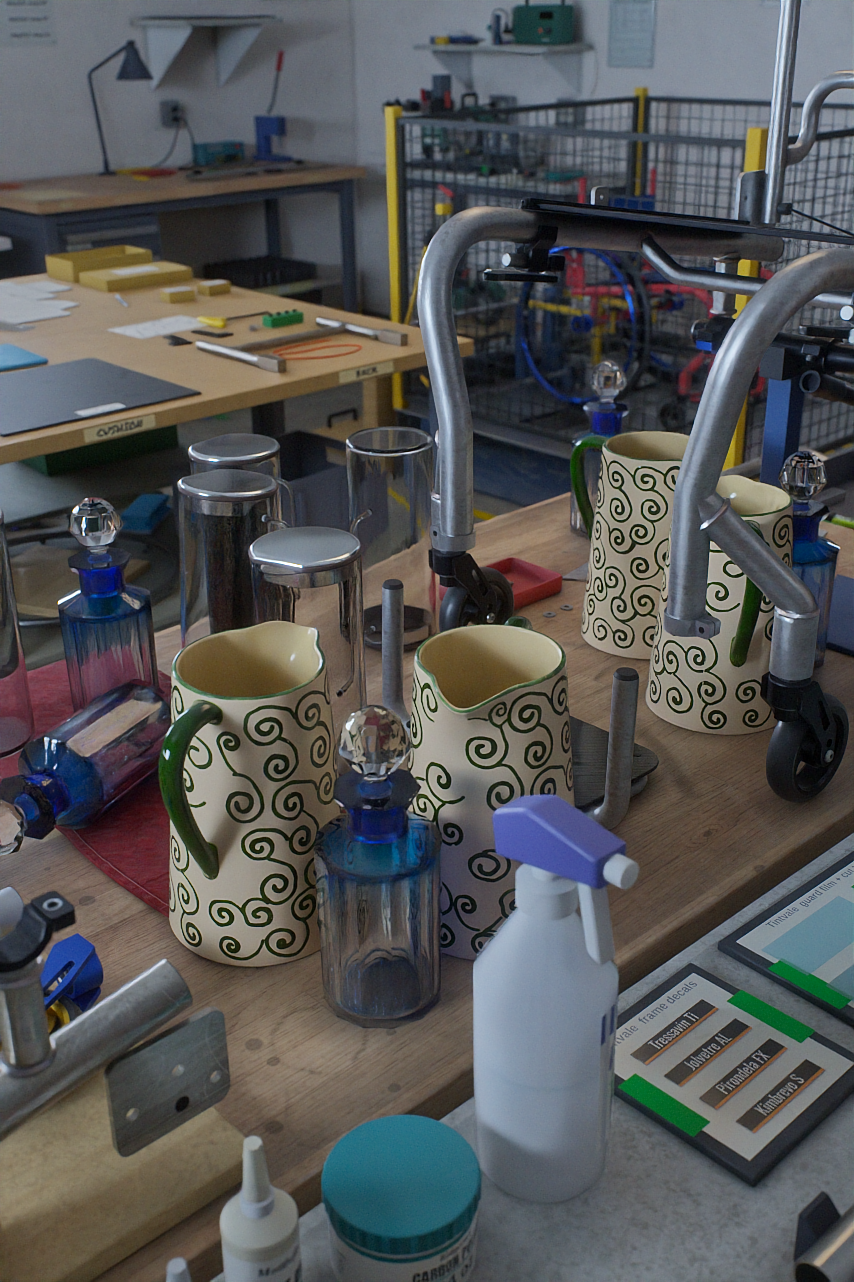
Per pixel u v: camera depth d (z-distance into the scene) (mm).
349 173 6052
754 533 1101
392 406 5068
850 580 1666
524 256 1344
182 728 918
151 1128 801
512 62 6010
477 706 934
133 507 3299
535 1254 787
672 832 1182
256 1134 874
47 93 5759
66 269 3834
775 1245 791
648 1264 780
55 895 736
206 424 5641
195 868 1005
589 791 1198
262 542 1170
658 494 1427
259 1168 699
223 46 6178
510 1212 815
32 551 3115
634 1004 969
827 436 4149
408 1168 770
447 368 1258
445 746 976
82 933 1066
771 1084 895
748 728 1334
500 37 5719
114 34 5881
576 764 1243
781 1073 904
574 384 5062
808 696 1141
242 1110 893
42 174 5846
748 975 1008
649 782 1258
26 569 3015
